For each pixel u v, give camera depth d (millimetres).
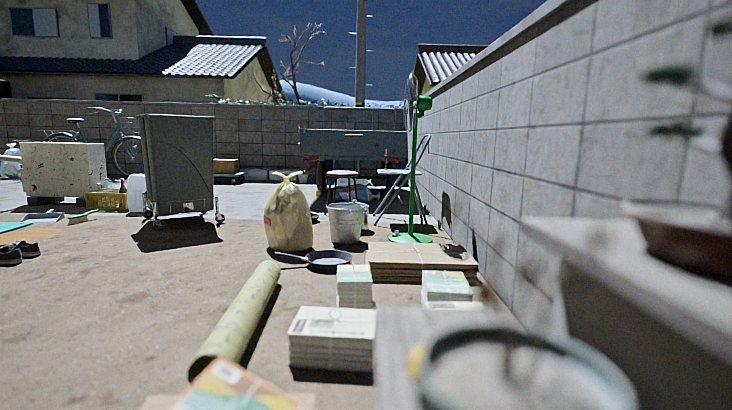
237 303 1437
